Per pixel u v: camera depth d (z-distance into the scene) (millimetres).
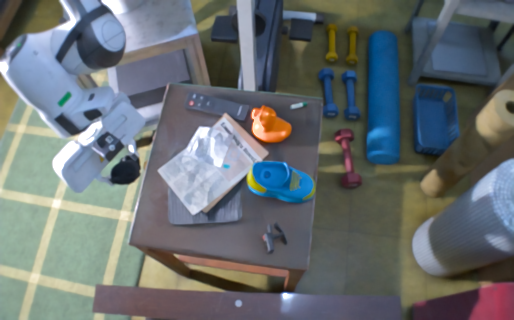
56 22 1932
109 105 693
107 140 712
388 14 1895
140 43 1137
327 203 1534
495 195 909
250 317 857
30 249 1479
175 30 1152
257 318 856
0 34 1759
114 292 869
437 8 1910
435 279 1411
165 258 1111
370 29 1859
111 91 713
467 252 1093
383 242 1470
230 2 1941
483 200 942
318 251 1464
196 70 1299
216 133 996
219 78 1765
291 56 1804
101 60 654
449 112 1624
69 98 669
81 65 669
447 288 1397
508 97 1013
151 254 1020
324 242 1476
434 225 1260
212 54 1818
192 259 1278
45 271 1446
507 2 1305
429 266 1358
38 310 1389
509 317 775
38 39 641
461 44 1698
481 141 1103
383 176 1571
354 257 1452
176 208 931
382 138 1515
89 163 750
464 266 1188
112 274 1440
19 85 618
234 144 986
